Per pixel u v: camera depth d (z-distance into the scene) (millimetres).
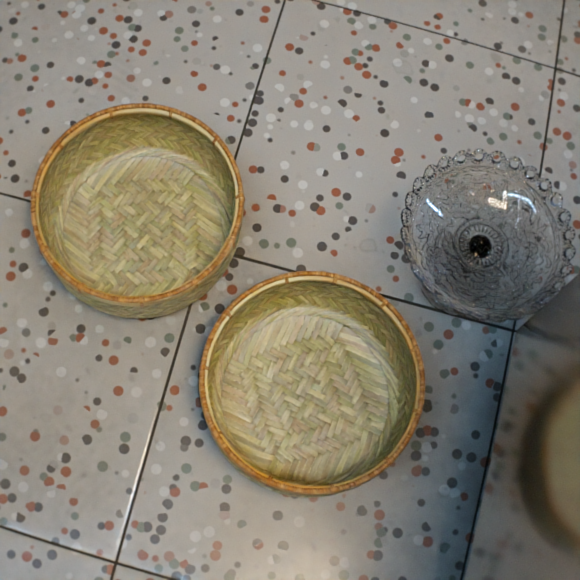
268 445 1119
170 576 1066
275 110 1256
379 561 1087
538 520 747
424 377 1048
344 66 1285
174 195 1208
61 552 1065
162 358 1145
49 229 1164
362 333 1162
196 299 1125
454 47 1307
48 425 1110
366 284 1190
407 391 1123
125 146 1210
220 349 1135
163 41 1279
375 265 1199
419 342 1172
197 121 1125
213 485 1102
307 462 1116
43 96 1242
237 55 1279
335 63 1285
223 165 1176
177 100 1252
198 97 1255
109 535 1075
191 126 1135
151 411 1124
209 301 1170
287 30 1297
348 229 1211
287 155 1237
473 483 1122
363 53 1293
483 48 1311
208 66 1271
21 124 1227
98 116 1124
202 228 1197
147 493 1094
